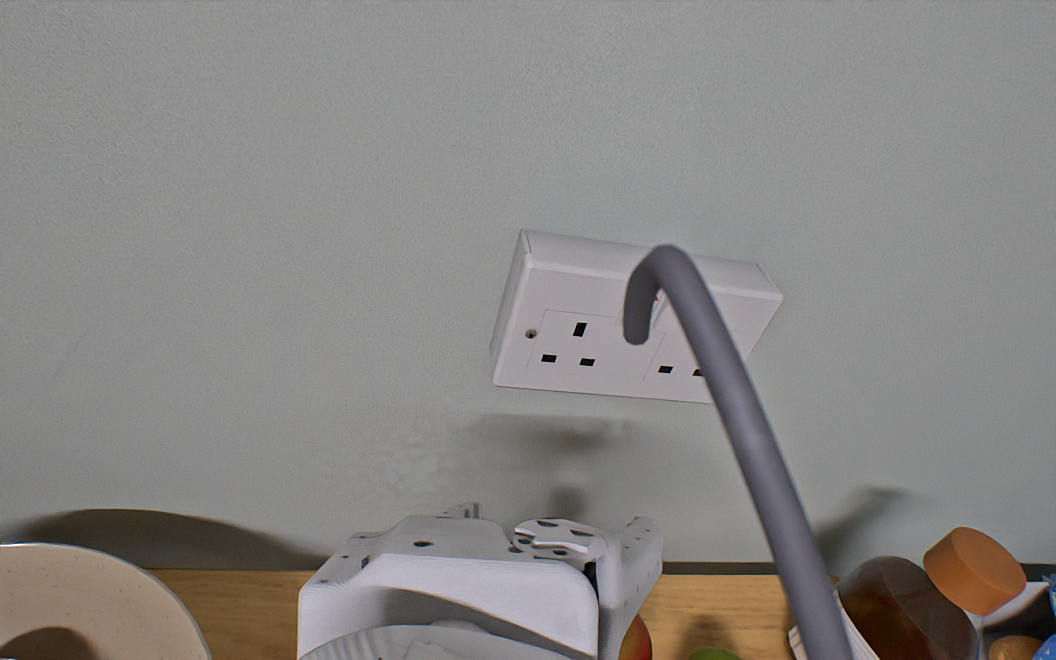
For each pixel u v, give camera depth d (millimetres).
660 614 472
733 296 303
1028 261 356
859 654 405
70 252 284
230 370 341
